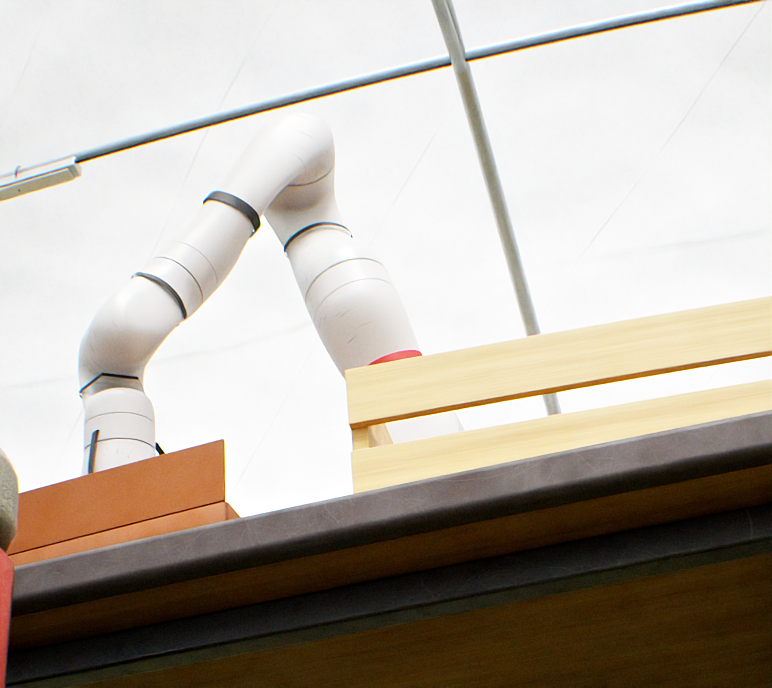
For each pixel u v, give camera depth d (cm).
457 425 140.8
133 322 143.9
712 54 330.2
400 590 98.0
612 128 342.3
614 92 336.4
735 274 367.6
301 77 332.0
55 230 353.7
